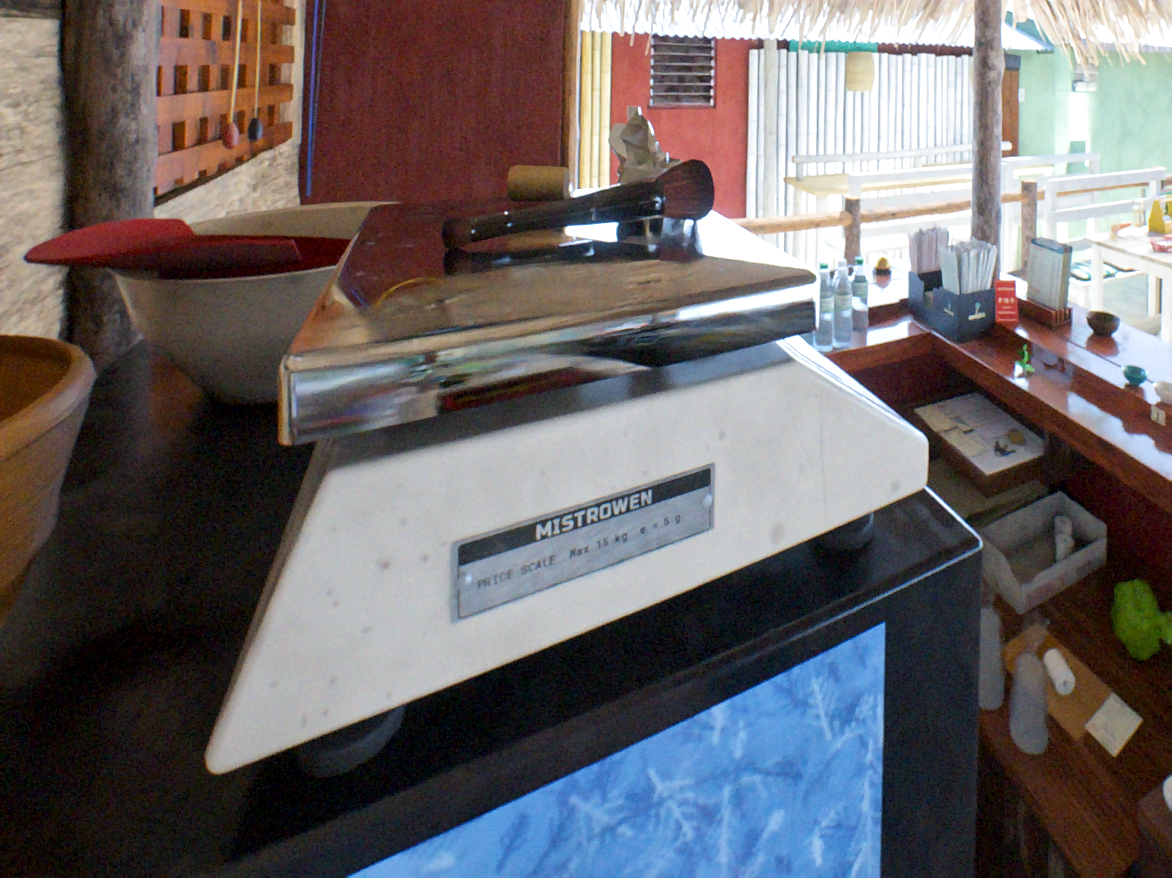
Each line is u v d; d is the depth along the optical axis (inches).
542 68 62.61
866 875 12.23
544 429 10.02
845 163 237.28
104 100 25.15
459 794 8.80
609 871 9.78
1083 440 58.84
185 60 33.56
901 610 12.79
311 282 17.37
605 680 10.45
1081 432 59.10
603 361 10.42
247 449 16.18
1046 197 178.51
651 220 16.71
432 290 11.10
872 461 13.40
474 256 13.14
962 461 66.93
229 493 14.47
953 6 124.66
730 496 11.67
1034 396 64.76
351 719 8.53
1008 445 69.87
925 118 252.57
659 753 10.24
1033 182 181.09
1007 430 72.77
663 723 10.31
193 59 34.43
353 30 55.40
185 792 8.34
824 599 12.29
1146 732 49.84
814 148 230.79
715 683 10.78
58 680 9.74
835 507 12.89
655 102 243.46
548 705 9.97
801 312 12.43
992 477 63.69
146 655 10.31
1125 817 43.78
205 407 18.01
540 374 9.90
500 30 60.93
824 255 195.69
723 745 10.80
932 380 83.48
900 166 247.93
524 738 9.43
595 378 10.35
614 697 10.16
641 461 10.81
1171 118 272.20
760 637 11.41
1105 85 252.72
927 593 13.13
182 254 15.85
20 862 7.39
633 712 10.09
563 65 64.89
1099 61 251.34
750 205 219.38
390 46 56.70
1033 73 260.75
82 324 24.69
